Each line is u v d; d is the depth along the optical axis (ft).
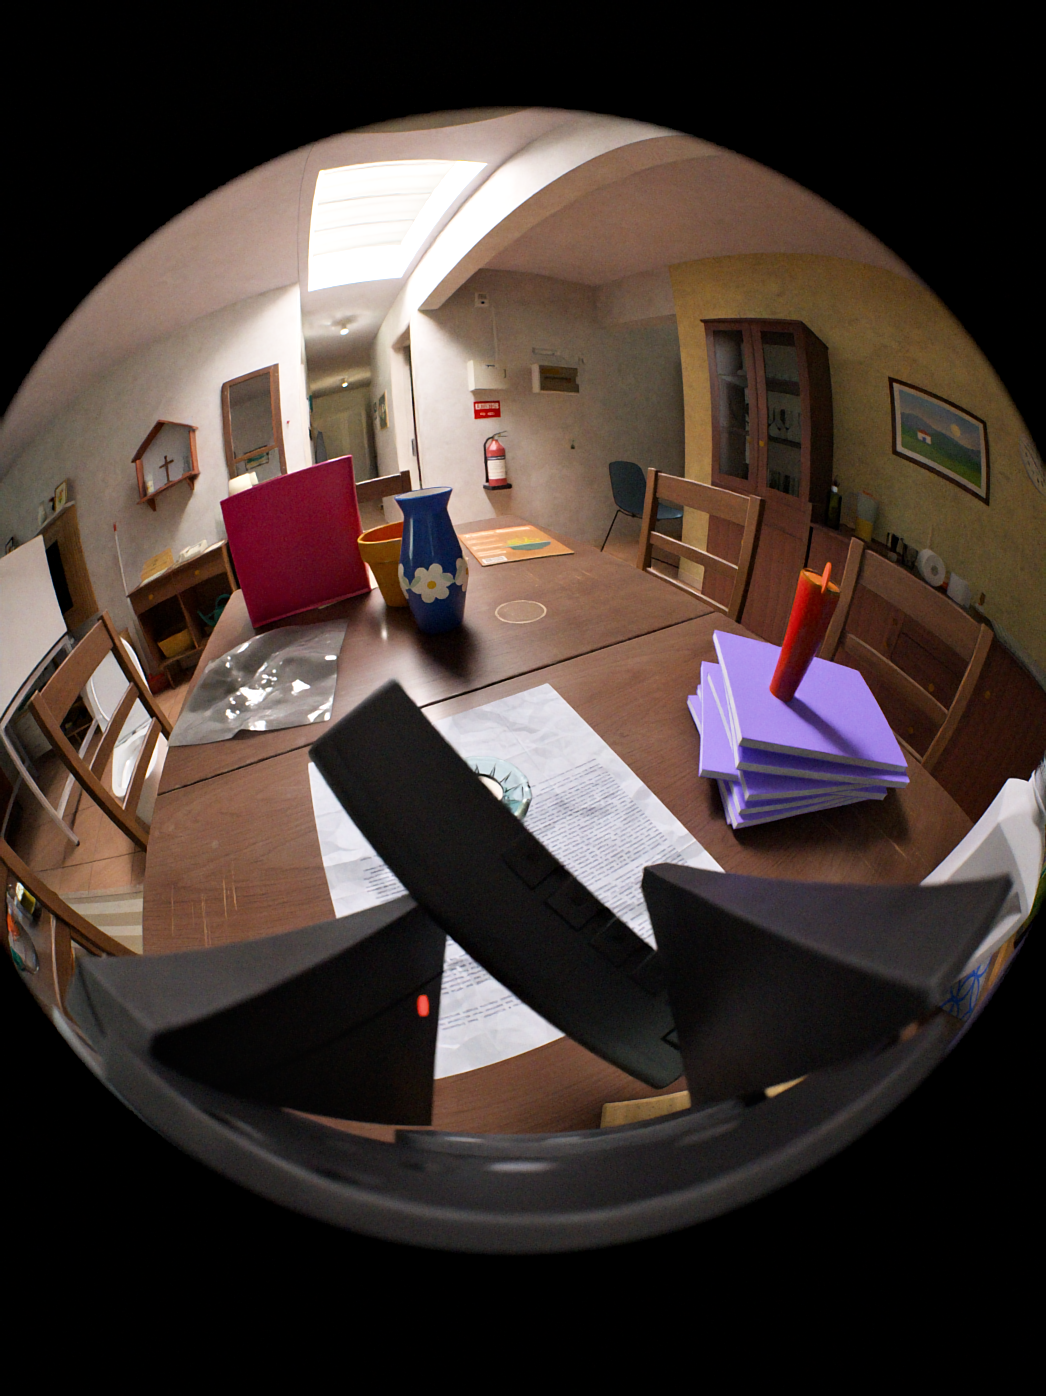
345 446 19.936
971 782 1.850
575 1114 0.362
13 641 1.571
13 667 1.579
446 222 2.632
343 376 14.351
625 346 7.538
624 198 1.618
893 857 0.658
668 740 1.254
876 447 2.937
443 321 5.717
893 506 3.159
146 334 1.819
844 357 2.405
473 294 5.420
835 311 1.810
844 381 2.749
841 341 2.213
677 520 11.670
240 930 0.697
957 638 1.031
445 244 3.113
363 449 20.620
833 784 0.814
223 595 6.378
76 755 1.068
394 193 1.735
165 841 0.882
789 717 0.915
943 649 2.323
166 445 4.234
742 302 3.336
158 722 2.269
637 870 0.888
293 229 1.458
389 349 7.850
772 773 0.872
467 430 7.651
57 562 3.221
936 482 2.097
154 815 0.965
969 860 0.239
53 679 0.958
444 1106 0.386
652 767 1.168
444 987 0.658
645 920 0.768
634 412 8.920
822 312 2.070
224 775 1.179
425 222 2.785
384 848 0.266
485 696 1.504
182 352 3.069
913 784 0.840
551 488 9.349
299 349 5.009
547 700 1.464
